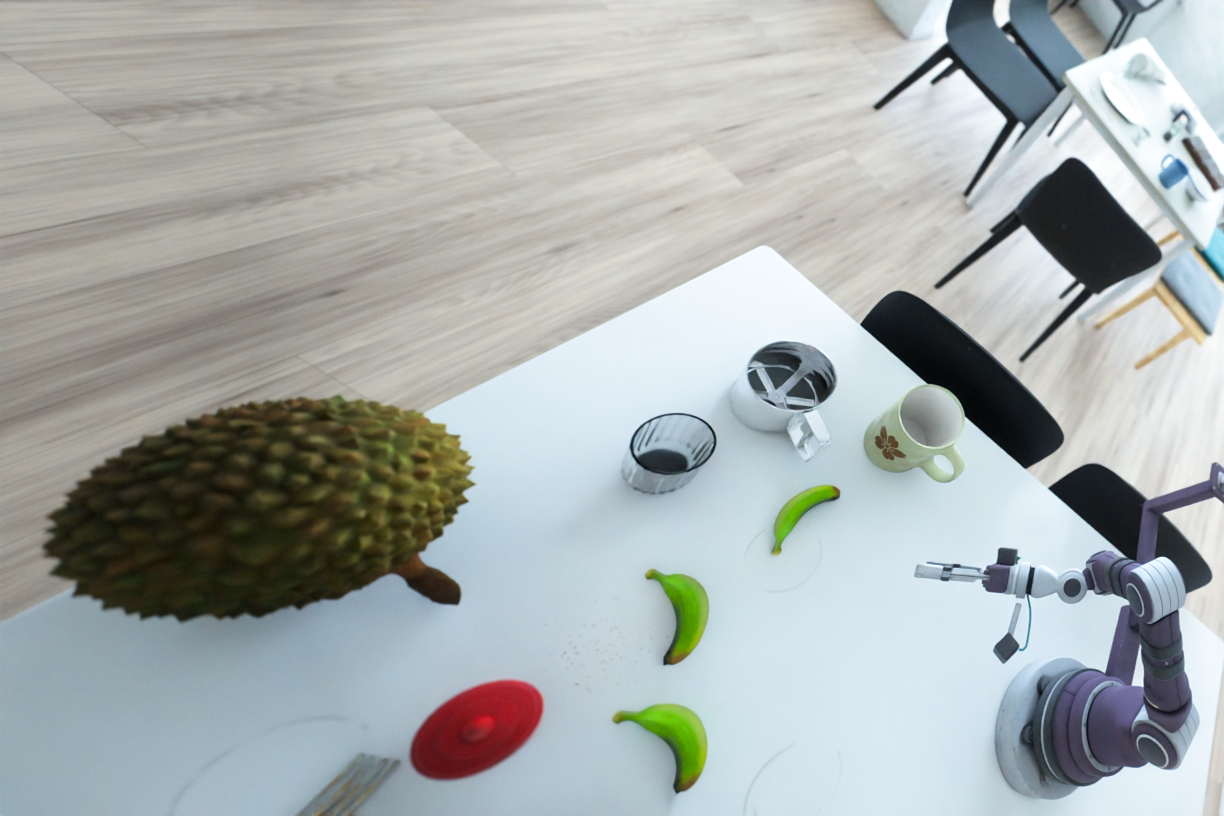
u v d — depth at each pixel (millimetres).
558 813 433
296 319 866
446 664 423
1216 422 2928
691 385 621
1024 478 918
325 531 339
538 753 438
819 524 658
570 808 438
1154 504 913
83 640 332
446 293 1001
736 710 535
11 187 739
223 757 348
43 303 722
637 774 471
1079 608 889
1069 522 950
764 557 604
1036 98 2097
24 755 308
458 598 433
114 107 825
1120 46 4184
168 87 869
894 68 2197
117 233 783
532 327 1069
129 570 298
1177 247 2029
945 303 1875
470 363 986
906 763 621
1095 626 898
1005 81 1990
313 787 365
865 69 2070
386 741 391
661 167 1373
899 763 616
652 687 499
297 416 349
